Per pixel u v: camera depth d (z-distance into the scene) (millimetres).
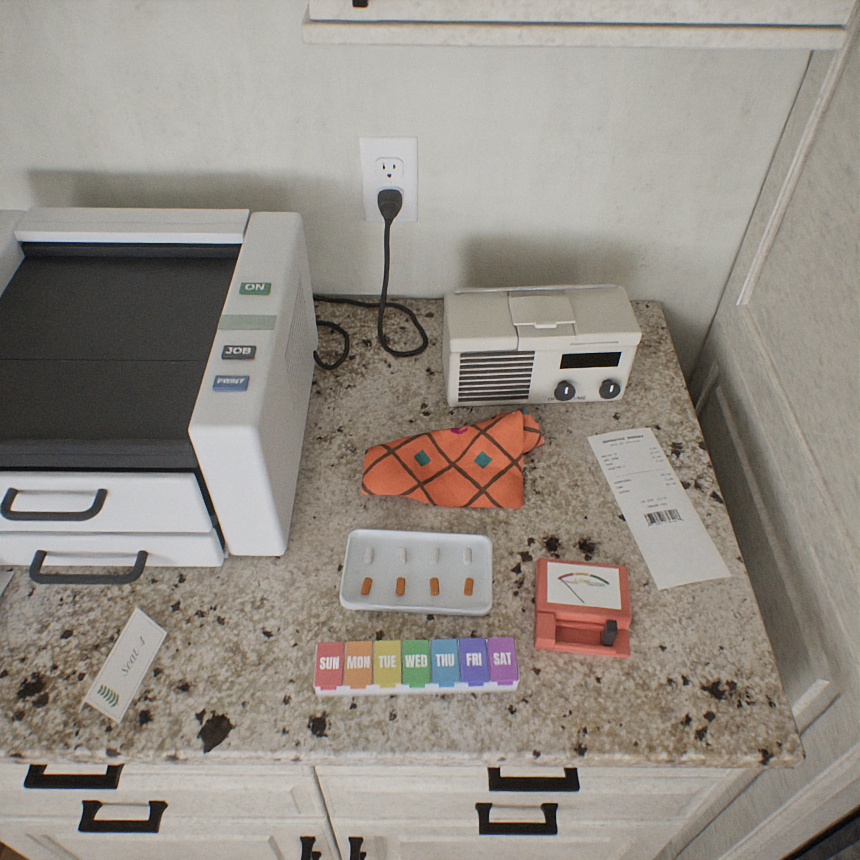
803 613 835
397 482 817
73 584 755
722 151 906
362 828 941
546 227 985
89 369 721
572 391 887
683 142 898
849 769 747
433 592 741
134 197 955
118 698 665
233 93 856
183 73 840
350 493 835
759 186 941
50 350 739
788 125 862
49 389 702
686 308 1084
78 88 853
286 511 769
